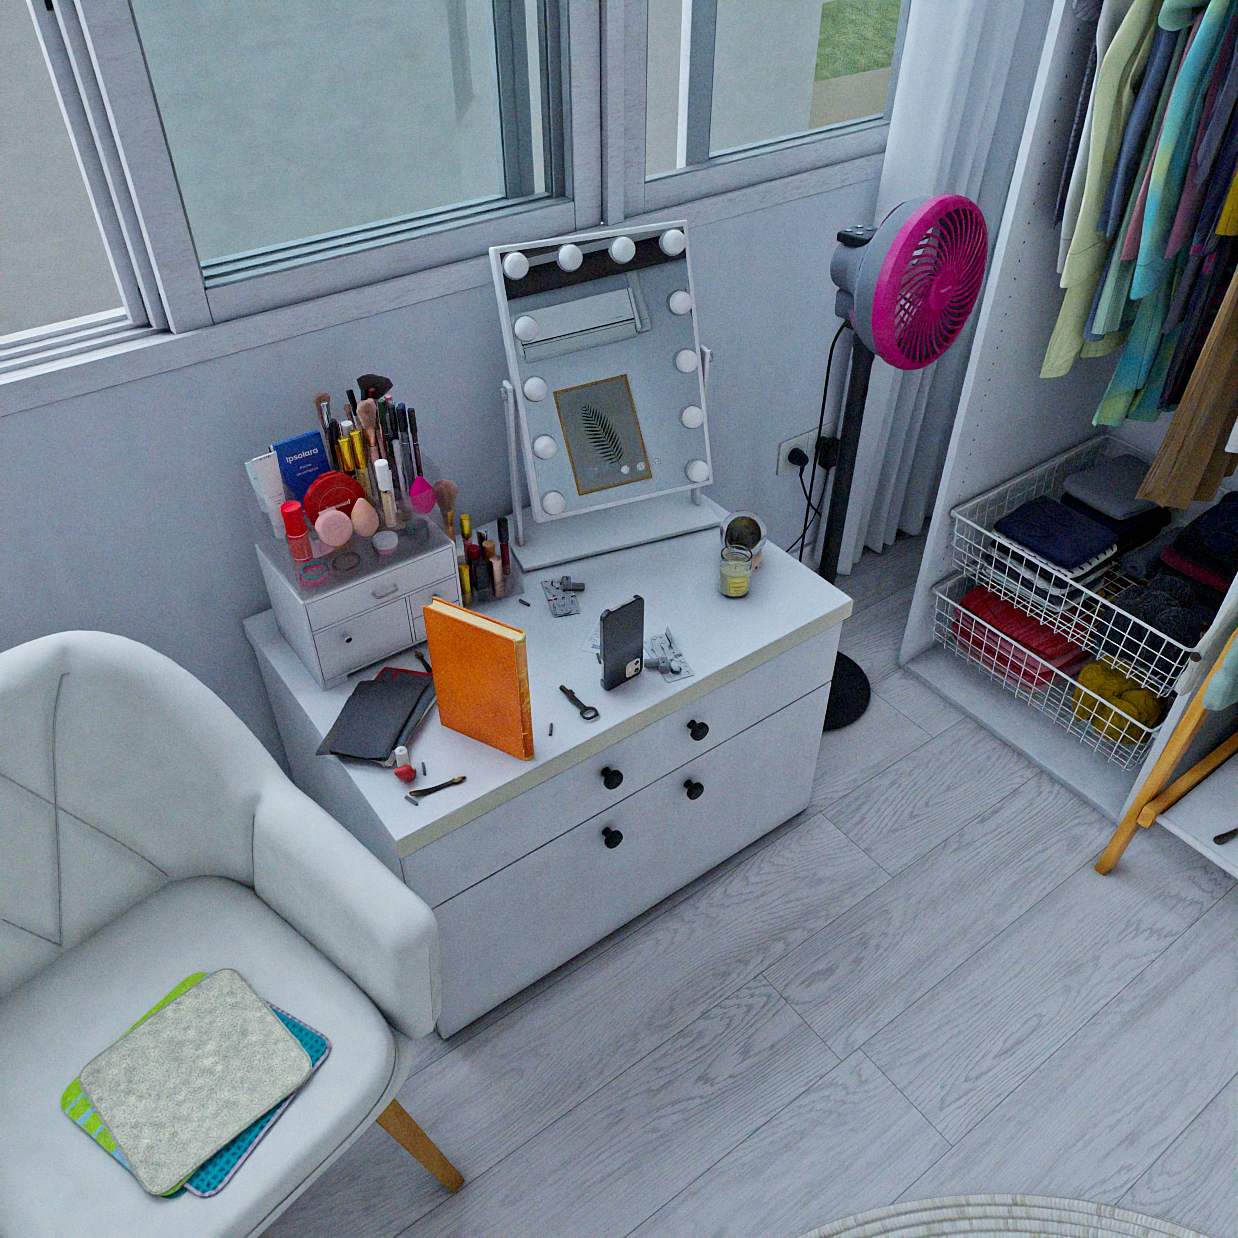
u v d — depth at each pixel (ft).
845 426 6.135
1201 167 4.815
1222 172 4.869
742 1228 4.842
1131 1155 5.095
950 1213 4.866
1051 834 6.585
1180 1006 5.694
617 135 5.353
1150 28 4.789
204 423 4.851
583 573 5.737
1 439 4.357
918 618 7.456
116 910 4.382
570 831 5.147
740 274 6.409
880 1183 4.994
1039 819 6.676
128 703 4.099
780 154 6.148
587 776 4.980
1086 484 7.072
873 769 6.997
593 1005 5.691
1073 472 7.717
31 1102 3.759
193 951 4.231
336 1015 3.996
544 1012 5.659
